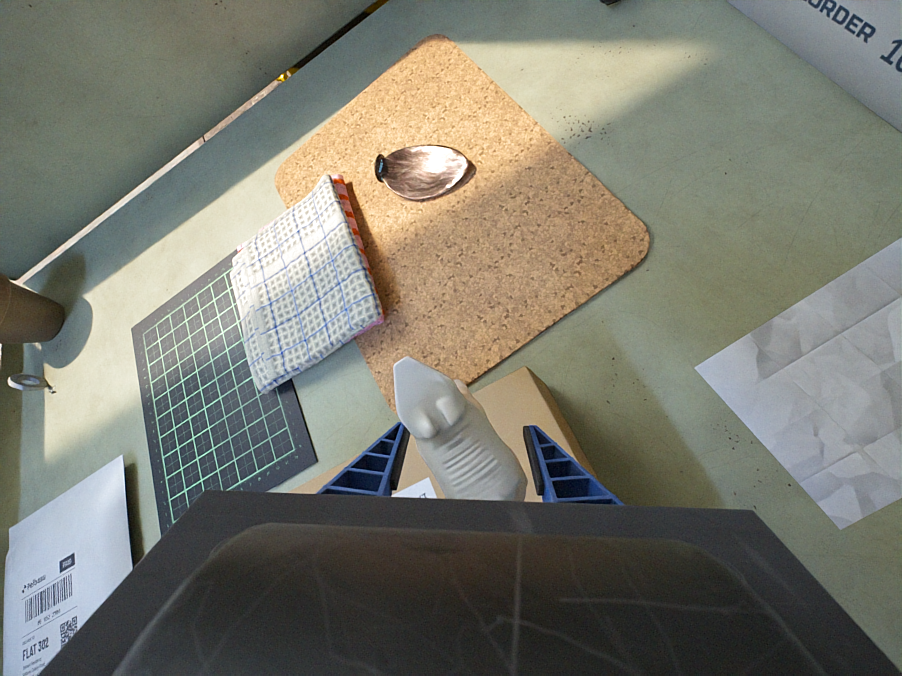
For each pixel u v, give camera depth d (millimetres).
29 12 406
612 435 304
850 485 249
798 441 264
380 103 475
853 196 287
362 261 386
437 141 430
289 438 404
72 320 598
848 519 246
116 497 448
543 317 341
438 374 124
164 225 575
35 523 494
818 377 268
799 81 319
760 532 64
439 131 432
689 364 297
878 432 251
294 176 497
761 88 328
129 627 51
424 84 457
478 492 121
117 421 506
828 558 245
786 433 267
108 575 414
